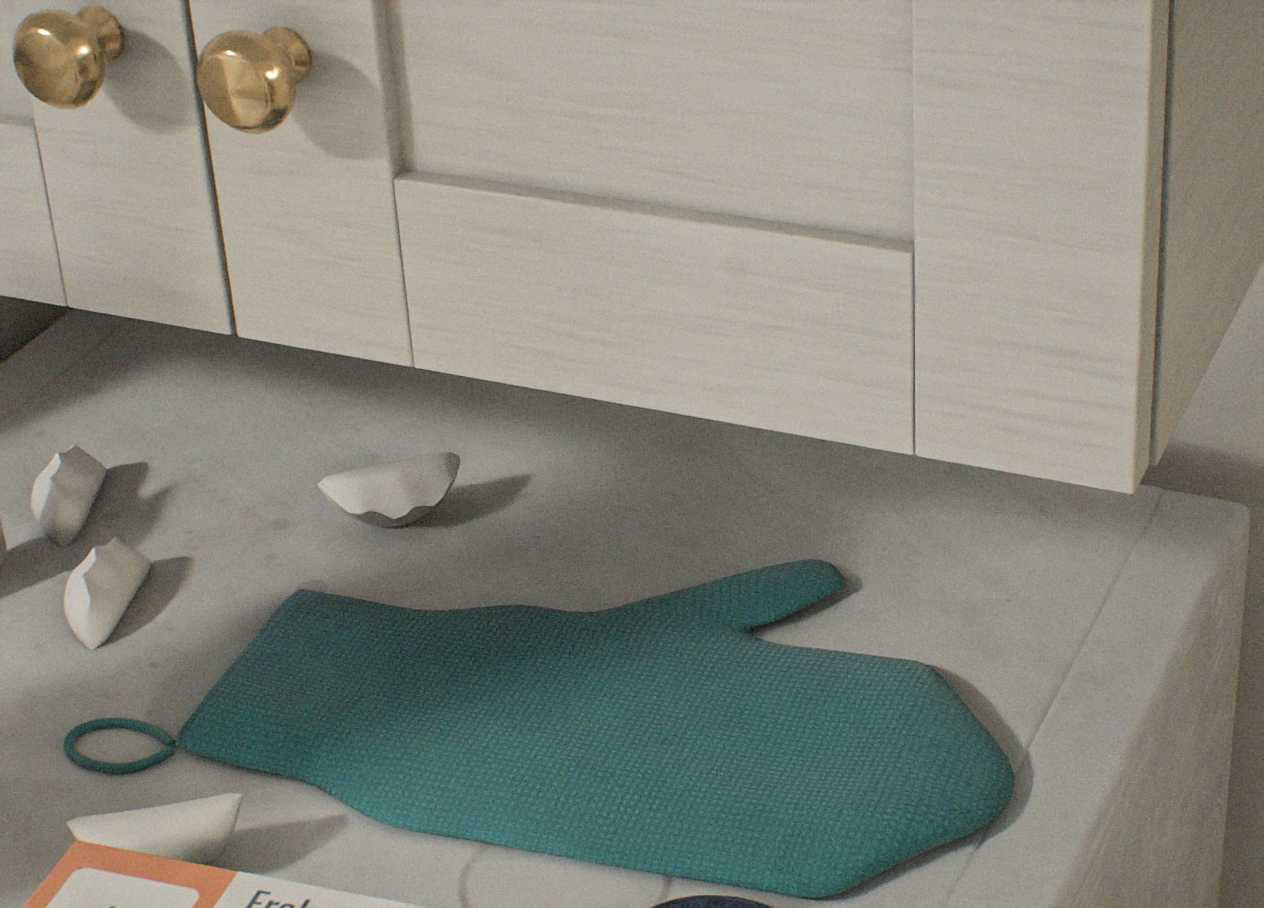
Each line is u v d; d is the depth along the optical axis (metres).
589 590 1.058
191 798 0.951
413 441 1.170
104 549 1.059
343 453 1.164
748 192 0.789
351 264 0.857
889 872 0.895
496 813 0.923
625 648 1.005
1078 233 0.740
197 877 0.825
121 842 0.888
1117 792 0.930
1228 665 1.102
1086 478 0.779
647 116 0.791
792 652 0.999
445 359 0.861
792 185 0.781
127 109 0.865
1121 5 0.700
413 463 1.097
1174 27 0.718
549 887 0.898
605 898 0.891
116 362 1.251
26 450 1.182
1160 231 0.751
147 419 1.200
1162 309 0.764
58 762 0.974
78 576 1.050
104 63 0.832
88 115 0.873
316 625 1.028
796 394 0.809
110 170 0.881
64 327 1.286
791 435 1.156
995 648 1.007
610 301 0.821
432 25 0.807
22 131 0.890
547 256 0.823
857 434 0.807
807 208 0.783
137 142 0.870
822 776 0.926
